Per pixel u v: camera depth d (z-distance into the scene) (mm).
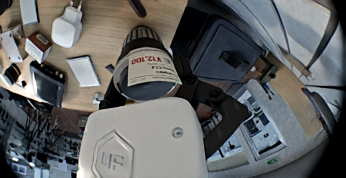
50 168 1286
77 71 218
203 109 2654
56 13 124
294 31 88
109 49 213
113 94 117
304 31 59
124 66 98
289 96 544
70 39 145
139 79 69
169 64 92
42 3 94
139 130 51
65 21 121
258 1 114
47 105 1011
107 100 112
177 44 377
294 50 154
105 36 192
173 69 89
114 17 173
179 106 53
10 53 77
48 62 178
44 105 928
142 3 170
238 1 181
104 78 261
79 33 165
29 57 142
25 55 117
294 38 107
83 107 324
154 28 208
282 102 1270
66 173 1596
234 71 366
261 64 485
